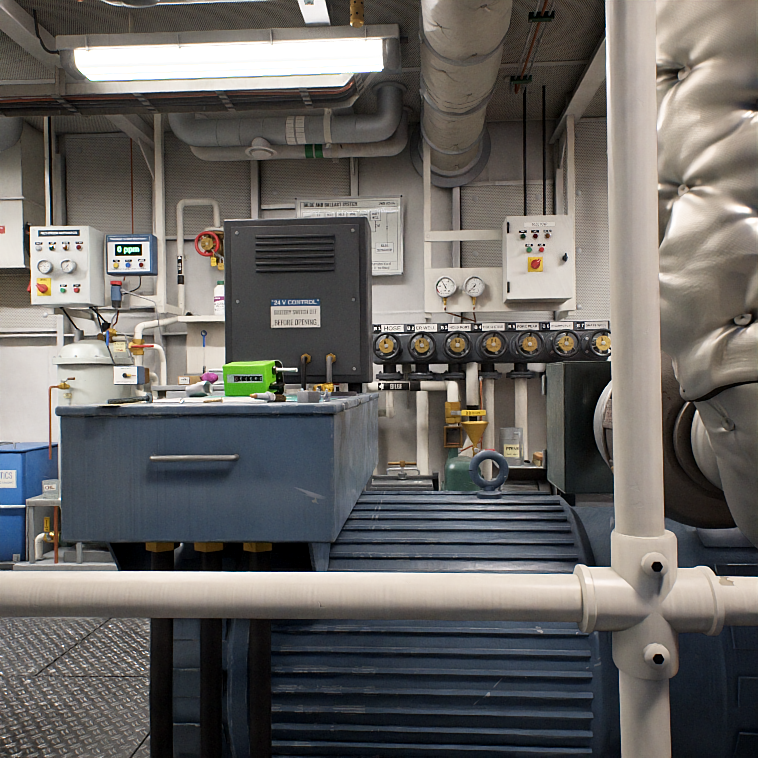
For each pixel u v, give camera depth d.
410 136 3.552
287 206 3.560
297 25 2.519
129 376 3.027
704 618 0.569
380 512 1.181
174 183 3.599
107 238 3.125
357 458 1.150
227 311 1.559
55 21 2.490
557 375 1.516
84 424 0.869
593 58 2.594
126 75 2.458
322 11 2.243
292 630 1.020
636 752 0.584
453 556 1.073
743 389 0.752
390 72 2.785
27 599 0.611
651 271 0.578
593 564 1.077
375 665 1.007
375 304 3.567
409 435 3.560
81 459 0.870
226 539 0.859
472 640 1.008
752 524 0.838
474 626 1.015
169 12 2.429
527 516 1.142
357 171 3.502
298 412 0.849
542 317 3.485
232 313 1.555
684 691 0.998
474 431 2.855
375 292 3.567
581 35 2.616
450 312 3.162
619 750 1.024
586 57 2.793
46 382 3.677
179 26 2.523
